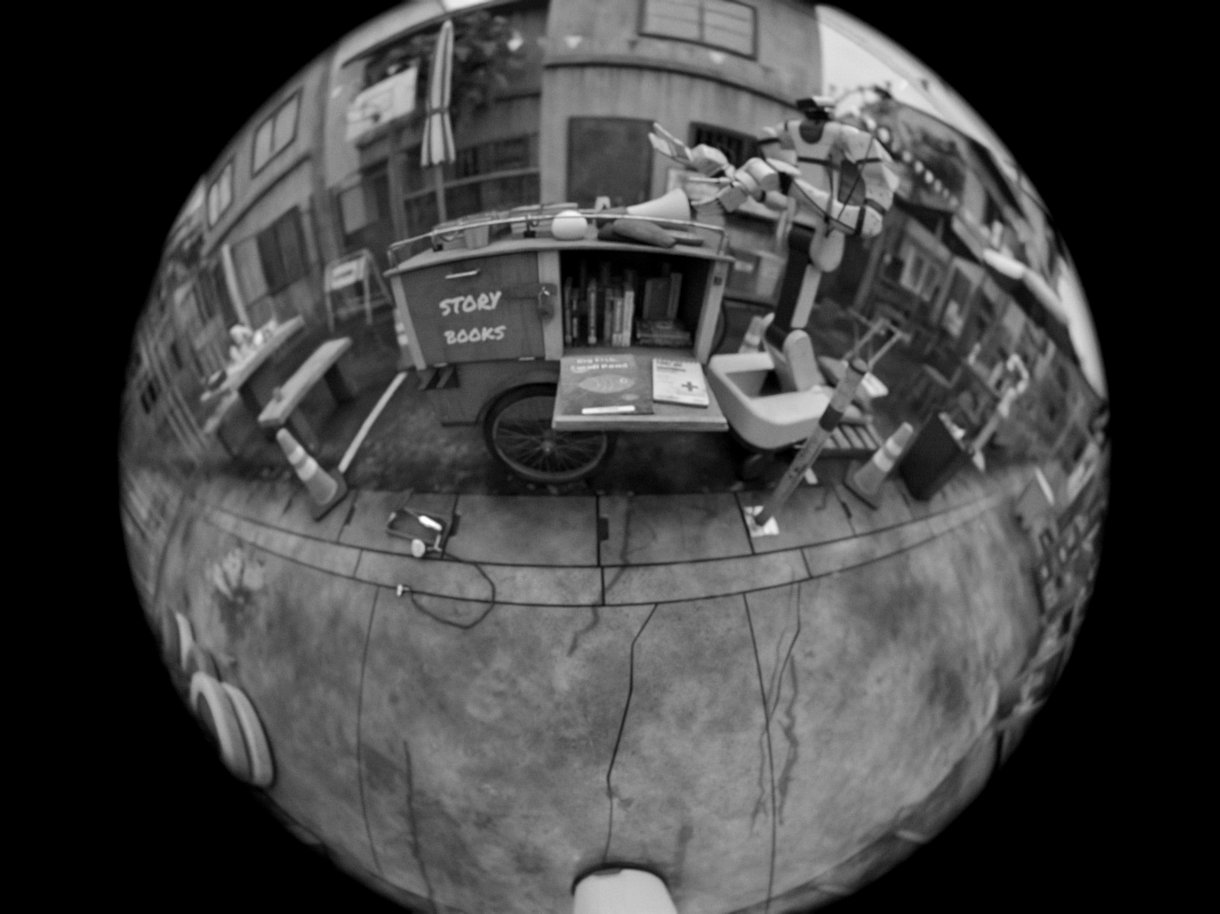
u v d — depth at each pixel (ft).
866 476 4.238
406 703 2.082
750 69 3.841
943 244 7.041
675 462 4.683
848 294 11.383
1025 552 2.653
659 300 3.403
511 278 2.388
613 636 2.946
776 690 2.436
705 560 3.650
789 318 3.247
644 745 2.119
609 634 2.960
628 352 3.178
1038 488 2.619
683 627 3.026
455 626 2.836
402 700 2.093
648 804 1.622
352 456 4.396
